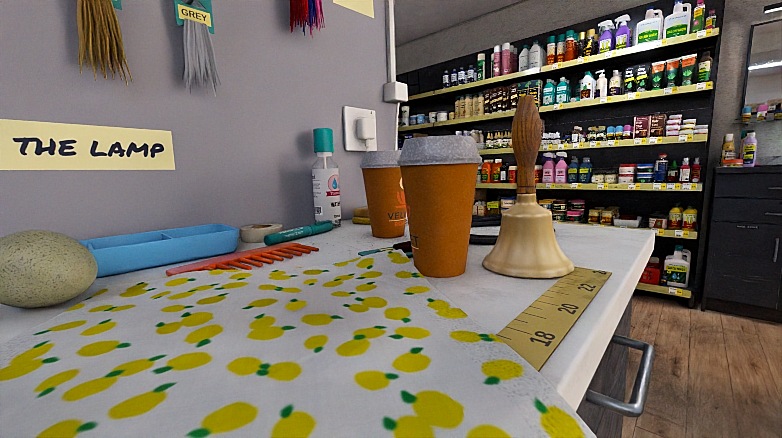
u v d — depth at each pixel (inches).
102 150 15.24
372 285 11.04
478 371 6.08
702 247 96.38
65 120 14.30
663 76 86.62
